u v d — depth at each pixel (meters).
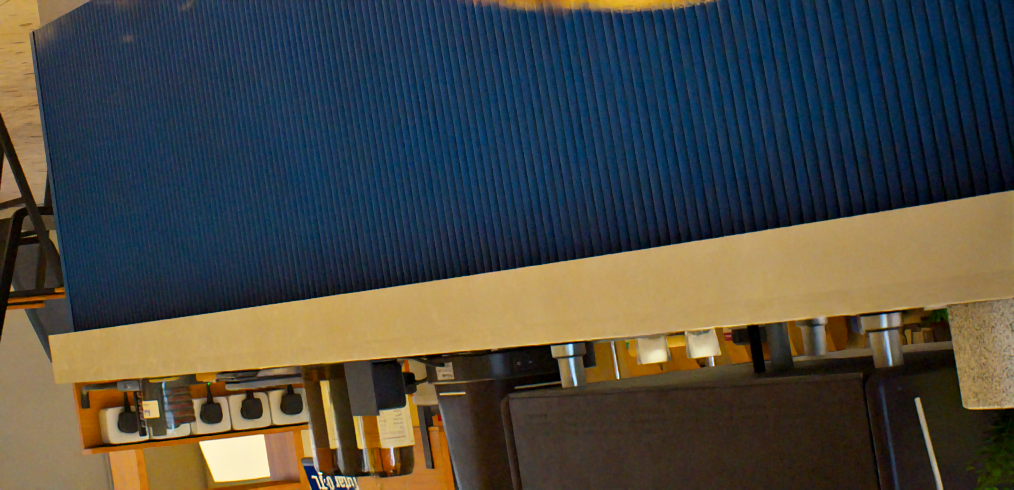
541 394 3.036
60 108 4.766
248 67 3.884
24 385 11.109
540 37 3.029
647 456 2.809
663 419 2.771
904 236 2.322
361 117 3.518
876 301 2.368
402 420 3.571
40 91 4.869
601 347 7.836
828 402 2.476
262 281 3.900
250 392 4.809
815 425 2.499
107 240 4.564
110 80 4.489
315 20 3.644
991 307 2.246
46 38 4.813
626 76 2.853
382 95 3.459
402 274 3.436
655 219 2.821
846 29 2.468
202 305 4.144
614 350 7.379
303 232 3.734
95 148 4.590
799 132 2.552
